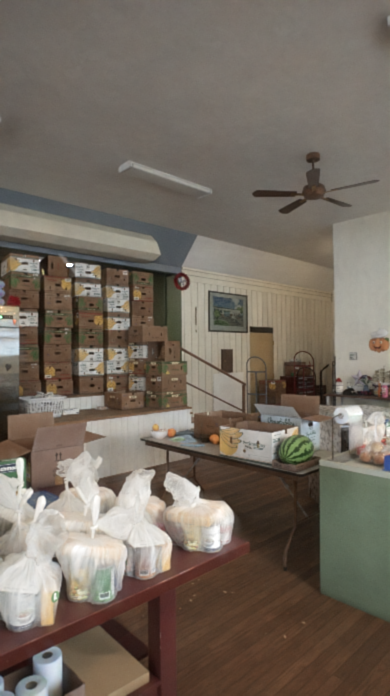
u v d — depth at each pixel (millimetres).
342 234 7001
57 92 3455
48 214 5932
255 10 2636
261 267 9327
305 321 10822
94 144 4336
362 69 3202
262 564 3183
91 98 3547
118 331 7271
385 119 3904
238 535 3704
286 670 2095
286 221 6967
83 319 6462
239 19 2709
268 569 3107
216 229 7385
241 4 2588
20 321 5856
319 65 3158
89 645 1993
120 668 1841
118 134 4145
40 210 5884
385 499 2486
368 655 2189
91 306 6543
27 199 5689
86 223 6304
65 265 6325
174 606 1894
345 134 4179
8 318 4824
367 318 6692
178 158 4677
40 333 6257
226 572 3072
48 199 5842
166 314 8315
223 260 8533
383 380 6356
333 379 11640
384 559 2486
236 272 8990
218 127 4037
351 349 6880
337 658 2172
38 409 5646
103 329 6877
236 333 9050
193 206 6217
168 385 6372
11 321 4850
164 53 3018
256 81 3347
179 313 8041
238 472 5687
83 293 6514
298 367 9838
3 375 4777
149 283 7428
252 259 8988
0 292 4796
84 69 3177
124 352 6934
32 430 2958
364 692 1943
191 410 8160
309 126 4028
